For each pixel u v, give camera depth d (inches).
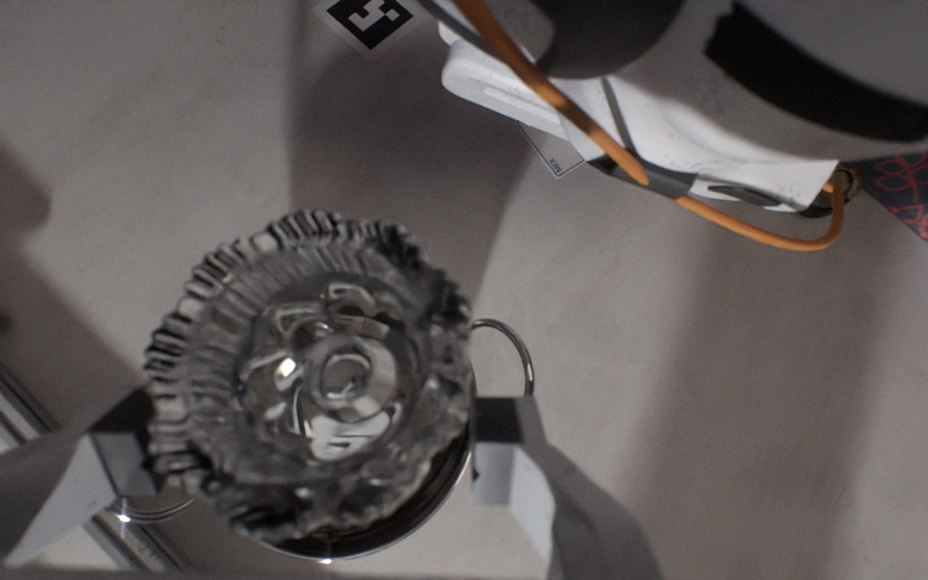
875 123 2.67
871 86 2.42
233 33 15.01
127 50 14.36
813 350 15.02
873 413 14.75
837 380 14.87
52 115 13.54
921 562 13.75
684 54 3.32
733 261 15.44
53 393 11.77
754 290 15.27
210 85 14.45
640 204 15.50
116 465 3.29
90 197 13.10
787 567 13.18
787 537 13.40
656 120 4.74
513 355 13.63
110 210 13.09
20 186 12.92
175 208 13.35
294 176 14.08
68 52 14.09
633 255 14.99
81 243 12.76
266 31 15.20
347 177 14.31
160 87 14.21
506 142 15.39
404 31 15.92
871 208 16.77
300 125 14.53
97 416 3.30
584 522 2.57
